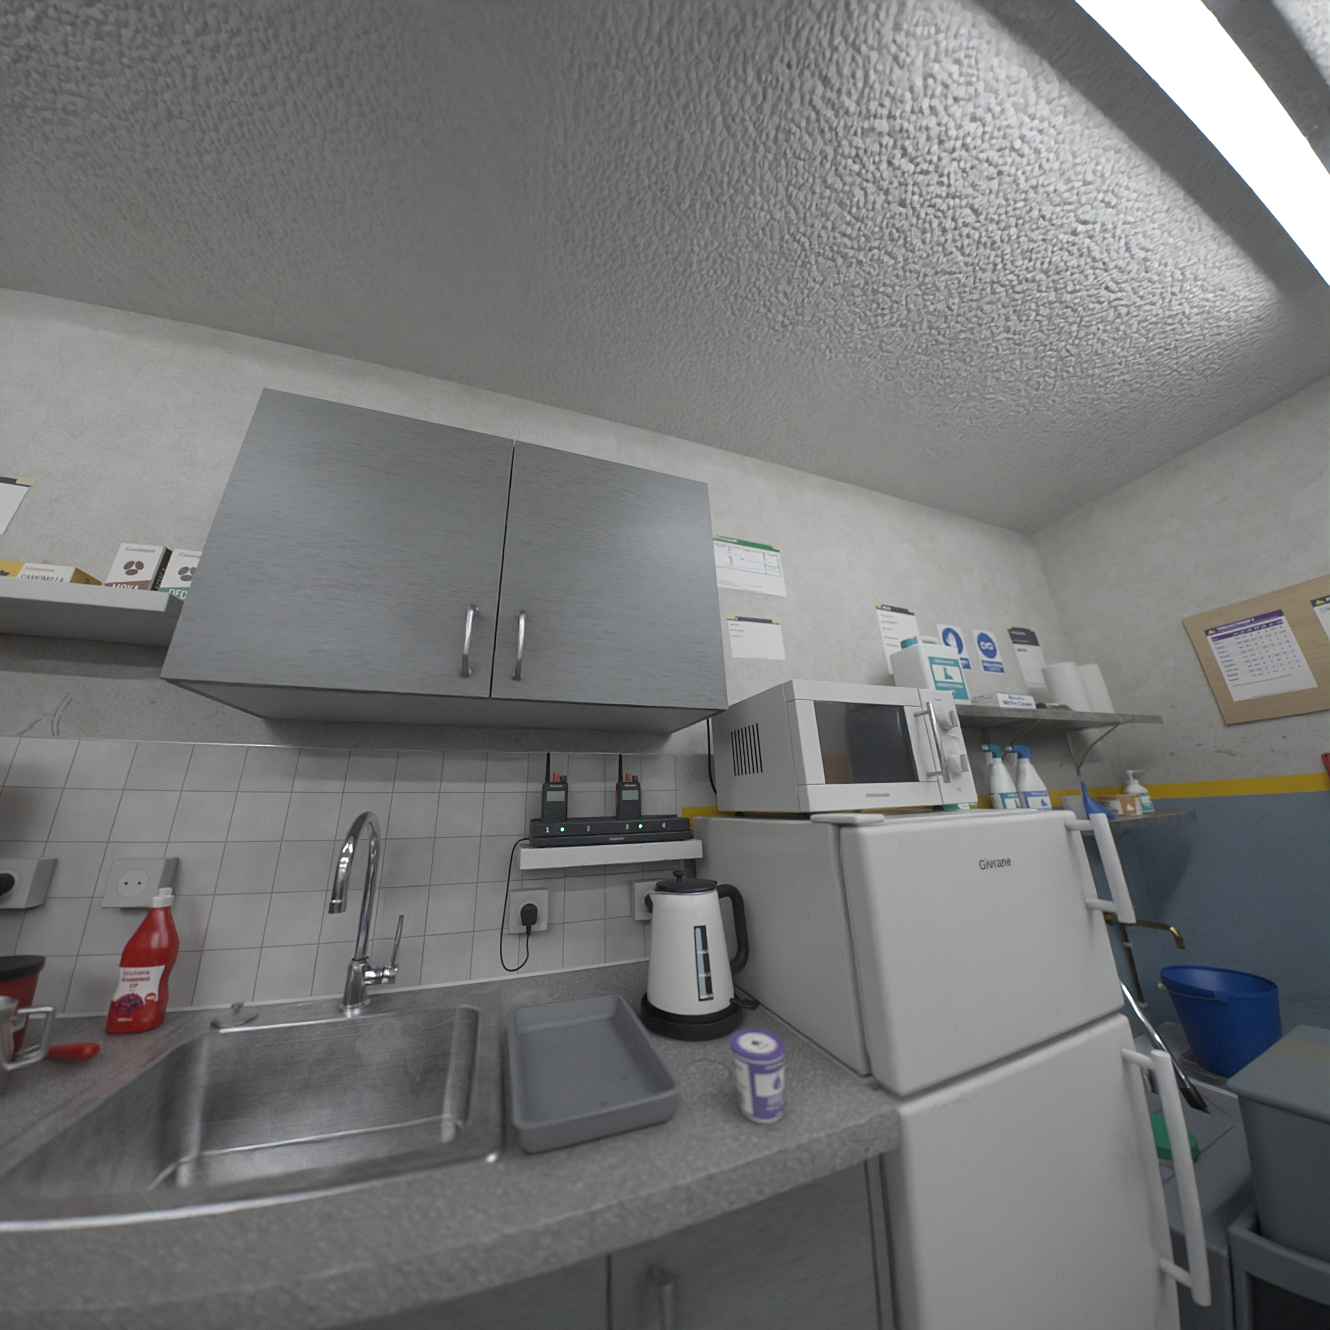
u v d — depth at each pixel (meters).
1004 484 1.835
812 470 1.752
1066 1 0.639
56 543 0.880
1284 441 1.381
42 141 0.757
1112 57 0.696
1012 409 1.465
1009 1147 0.514
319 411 0.834
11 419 0.919
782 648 1.426
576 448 1.417
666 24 0.691
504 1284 0.354
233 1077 0.639
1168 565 1.681
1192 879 1.534
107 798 0.778
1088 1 0.605
